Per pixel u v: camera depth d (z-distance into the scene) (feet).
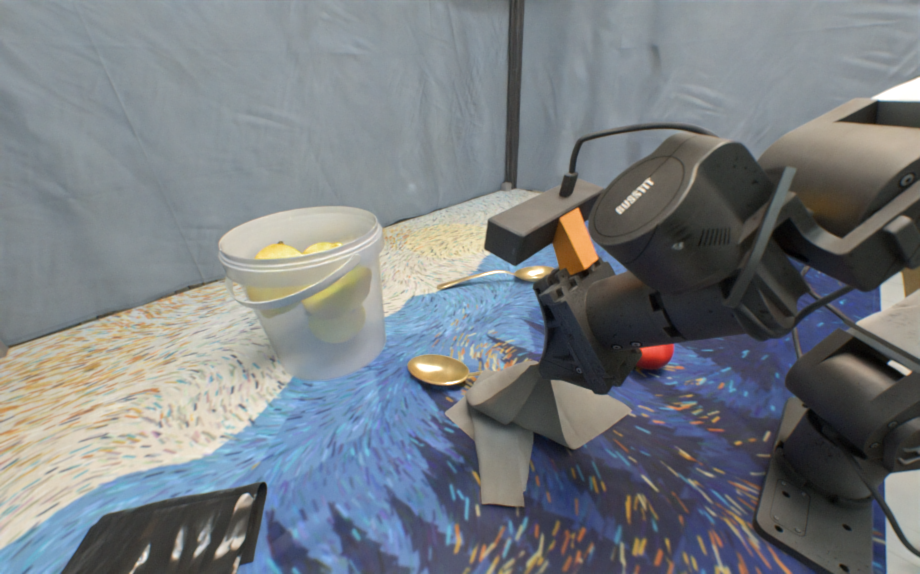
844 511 0.998
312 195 2.745
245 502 1.050
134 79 1.867
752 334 0.611
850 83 2.242
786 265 0.596
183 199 2.181
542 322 1.892
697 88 2.766
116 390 1.557
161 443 1.311
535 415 1.229
